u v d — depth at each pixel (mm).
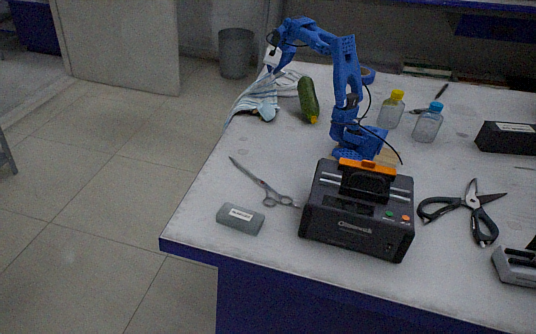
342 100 815
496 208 768
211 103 2734
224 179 833
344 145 876
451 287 622
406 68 2604
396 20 2698
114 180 2057
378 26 2758
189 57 3391
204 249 680
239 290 868
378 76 1253
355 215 628
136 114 2605
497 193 793
